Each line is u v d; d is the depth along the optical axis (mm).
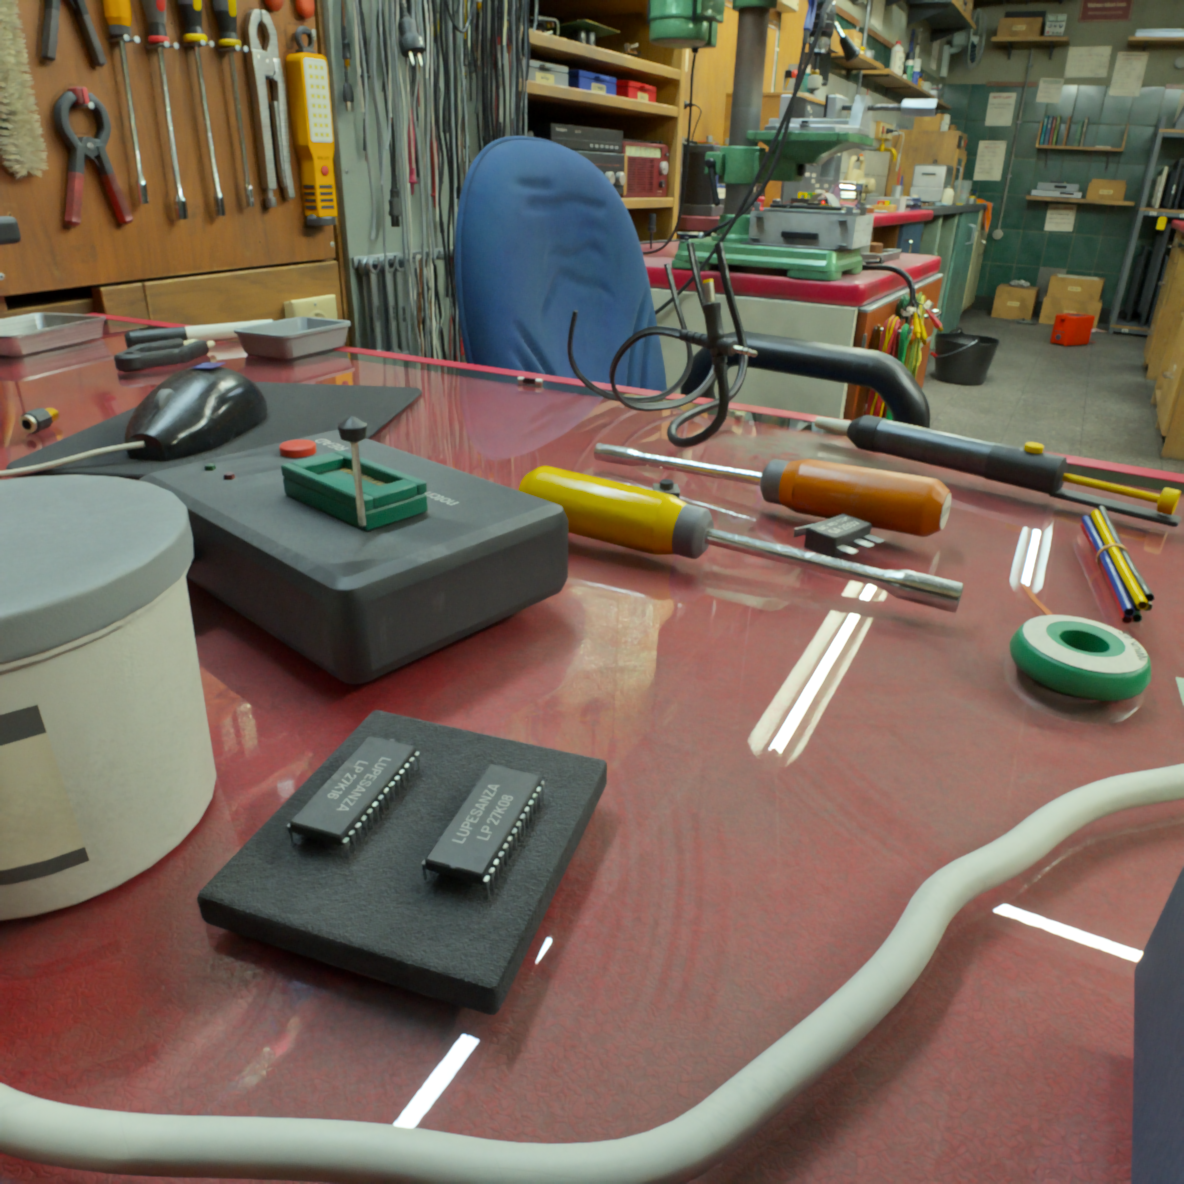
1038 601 324
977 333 5994
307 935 169
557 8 2030
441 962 162
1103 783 214
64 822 172
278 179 1125
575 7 2014
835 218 1353
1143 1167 124
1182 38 5578
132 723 177
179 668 191
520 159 896
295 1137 131
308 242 1196
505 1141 134
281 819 197
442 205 1415
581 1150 131
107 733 172
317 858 186
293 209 1159
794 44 3573
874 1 4491
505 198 859
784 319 1416
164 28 915
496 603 289
